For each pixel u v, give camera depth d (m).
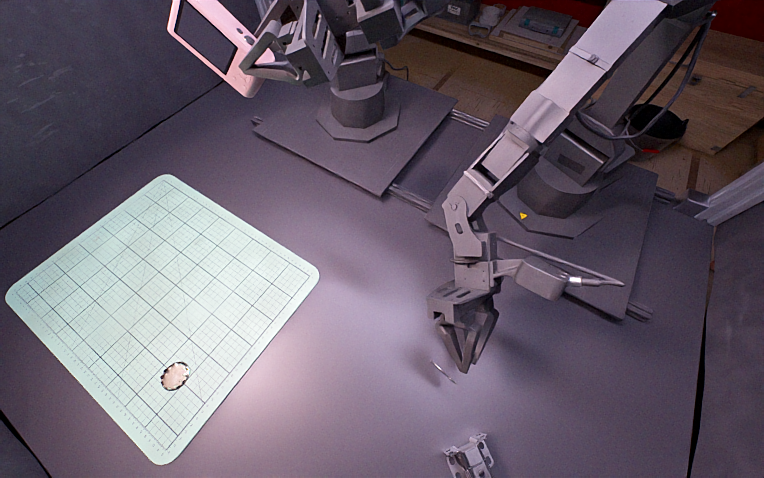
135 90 0.692
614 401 0.444
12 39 0.509
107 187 0.659
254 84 0.337
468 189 0.339
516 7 2.322
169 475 0.404
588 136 0.456
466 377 0.462
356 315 0.512
